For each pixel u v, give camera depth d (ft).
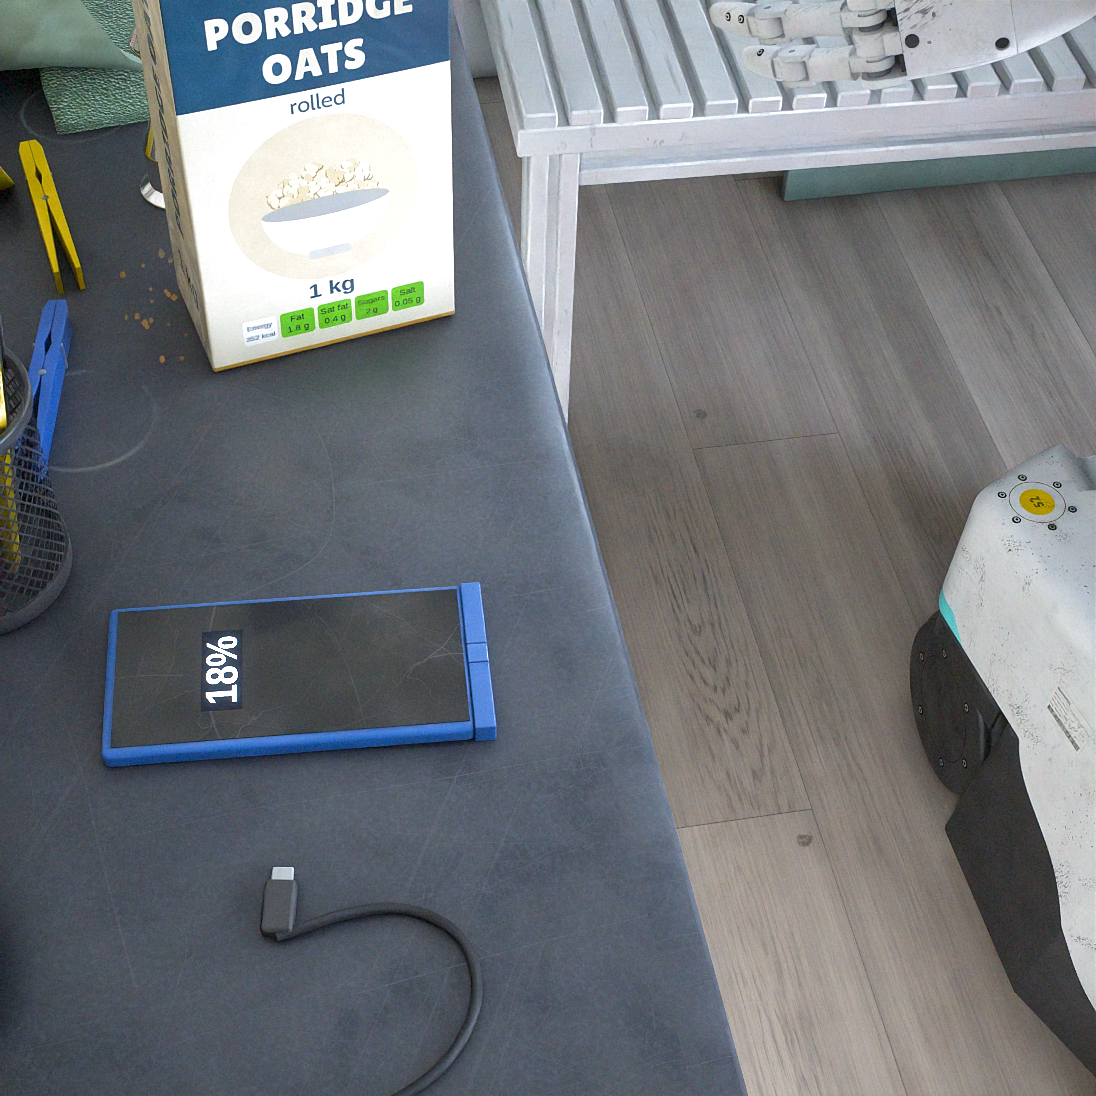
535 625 2.483
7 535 2.416
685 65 4.200
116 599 2.494
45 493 2.398
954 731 5.690
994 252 7.794
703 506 6.752
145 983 2.110
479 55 8.452
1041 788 5.031
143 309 2.895
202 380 2.789
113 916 2.167
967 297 7.591
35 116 3.231
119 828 2.249
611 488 6.801
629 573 6.522
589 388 7.161
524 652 2.452
